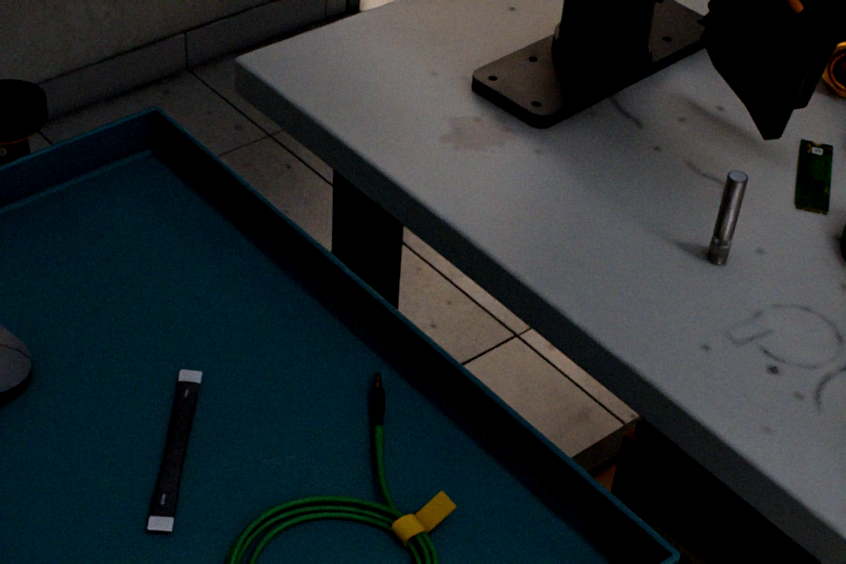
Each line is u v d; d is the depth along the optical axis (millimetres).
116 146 886
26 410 738
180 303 804
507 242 834
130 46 2314
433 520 690
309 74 952
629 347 775
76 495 699
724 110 951
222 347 780
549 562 686
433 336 1961
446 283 2043
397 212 884
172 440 720
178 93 2356
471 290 2035
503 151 900
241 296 811
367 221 1022
